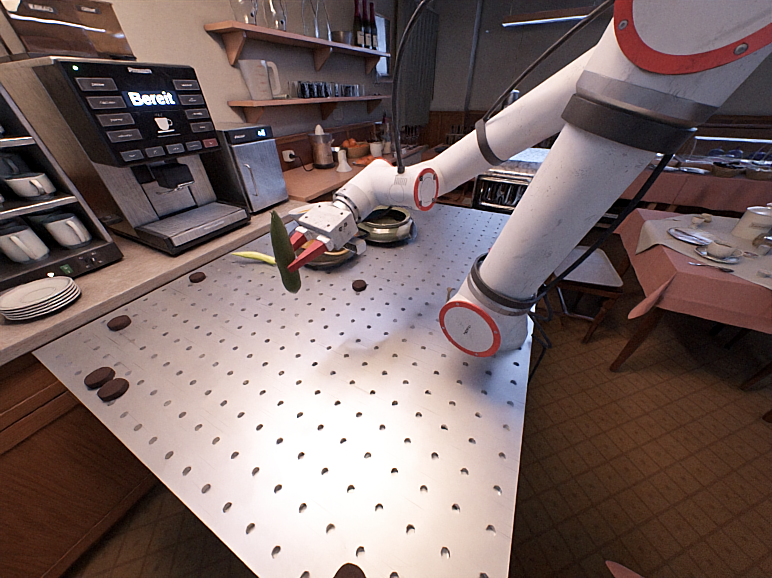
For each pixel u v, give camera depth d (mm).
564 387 1492
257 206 1249
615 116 229
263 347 627
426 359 594
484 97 3789
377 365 583
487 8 3300
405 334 656
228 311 732
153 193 1004
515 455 437
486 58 3555
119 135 751
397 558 342
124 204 937
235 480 413
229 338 651
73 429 798
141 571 935
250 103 1445
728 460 1193
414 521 372
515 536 998
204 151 957
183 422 487
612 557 951
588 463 1189
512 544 981
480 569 334
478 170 500
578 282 1505
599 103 237
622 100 221
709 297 1104
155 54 1200
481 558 342
